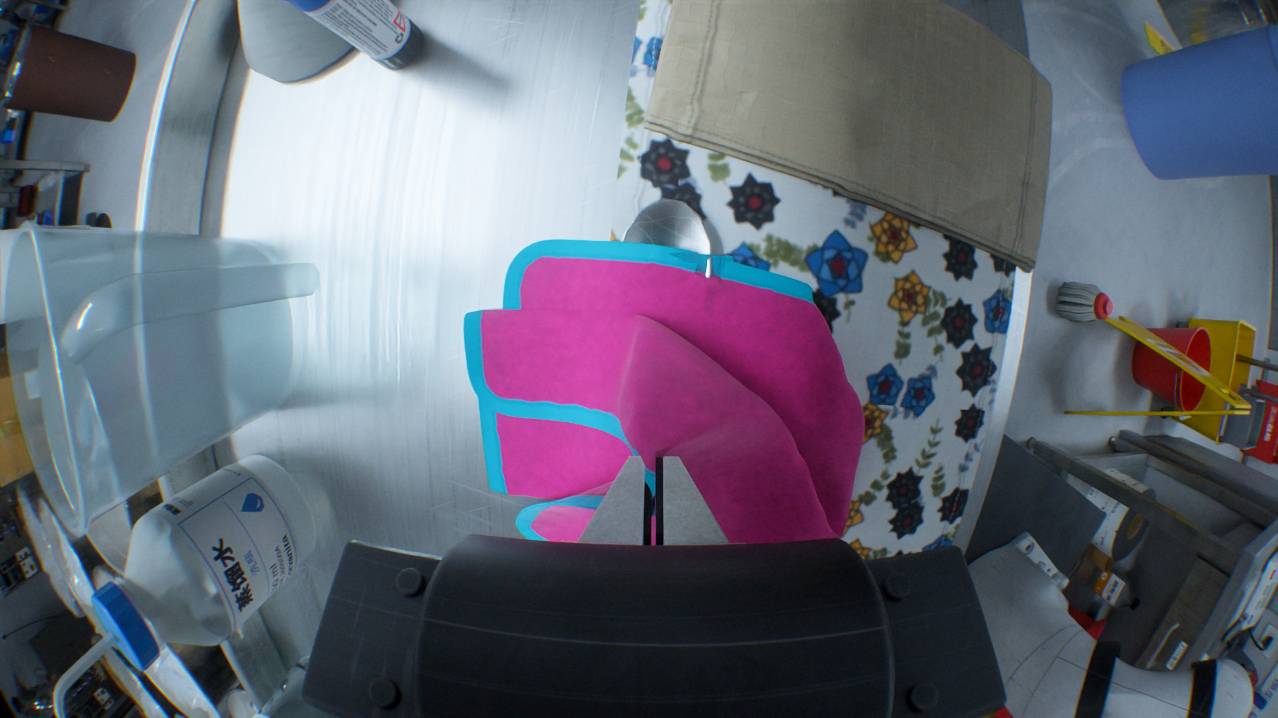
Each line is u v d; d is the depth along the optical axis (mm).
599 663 52
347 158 185
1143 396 1124
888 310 205
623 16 180
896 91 184
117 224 890
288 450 208
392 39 154
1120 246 1030
